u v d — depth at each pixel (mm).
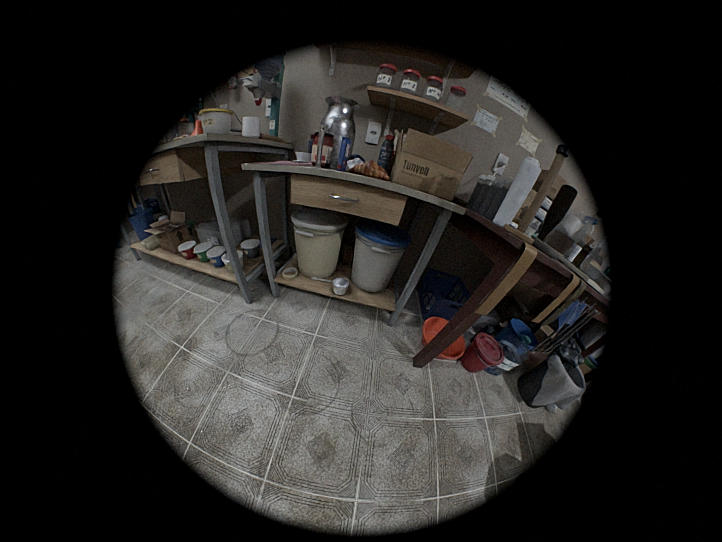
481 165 687
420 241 1075
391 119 618
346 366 719
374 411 582
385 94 451
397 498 331
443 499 320
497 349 728
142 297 620
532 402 569
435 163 433
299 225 682
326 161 493
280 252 1076
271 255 758
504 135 543
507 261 355
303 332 808
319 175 457
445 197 504
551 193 455
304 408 538
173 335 562
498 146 592
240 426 417
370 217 561
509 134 530
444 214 510
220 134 322
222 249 775
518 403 646
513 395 688
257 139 480
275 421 472
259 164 437
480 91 429
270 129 631
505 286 328
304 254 803
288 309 898
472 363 753
